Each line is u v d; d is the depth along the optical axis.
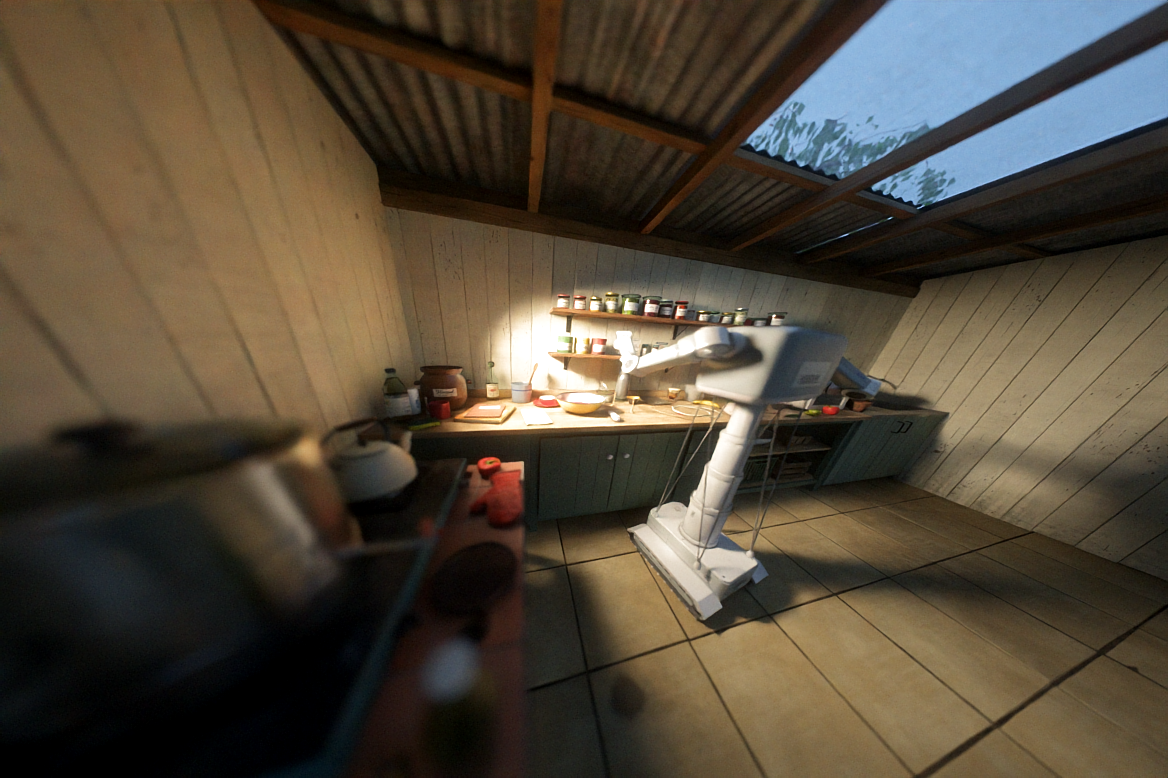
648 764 0.618
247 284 0.525
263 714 0.267
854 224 1.337
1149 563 1.291
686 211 1.268
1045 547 1.455
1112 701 0.789
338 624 0.352
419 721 0.306
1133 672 0.869
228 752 0.242
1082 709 0.766
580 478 1.243
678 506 1.348
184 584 0.210
